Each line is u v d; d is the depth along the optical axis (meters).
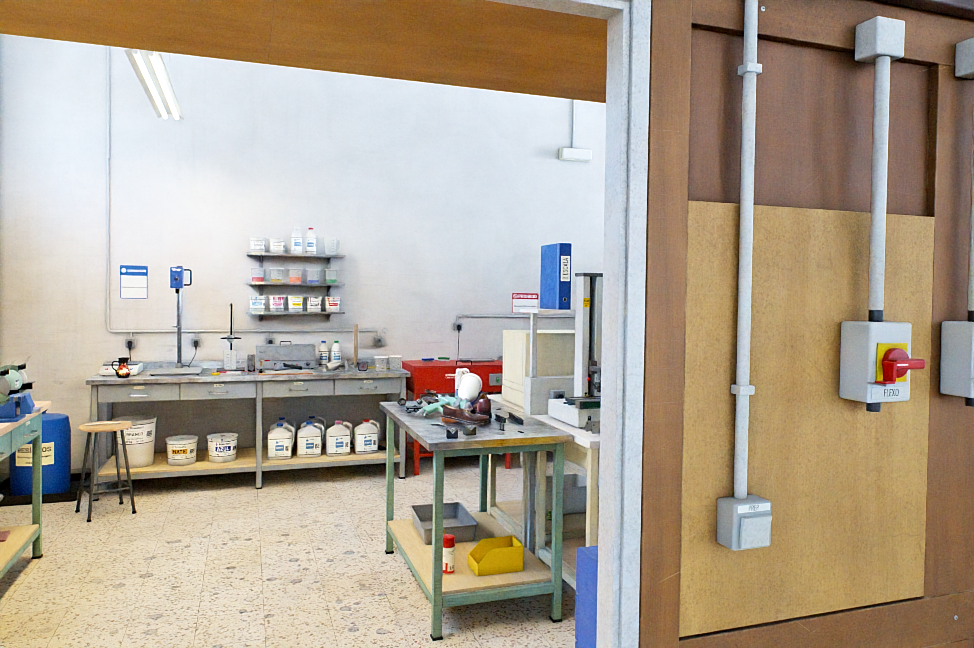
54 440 5.200
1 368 3.907
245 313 6.071
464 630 3.234
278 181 6.130
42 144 5.542
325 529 4.592
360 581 3.769
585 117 7.076
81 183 5.637
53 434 5.194
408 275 6.529
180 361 5.751
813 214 1.152
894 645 1.237
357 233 6.365
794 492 1.155
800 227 1.144
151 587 3.656
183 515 4.839
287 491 5.459
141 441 5.329
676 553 1.082
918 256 1.230
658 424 1.065
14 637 3.111
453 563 3.392
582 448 3.295
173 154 5.851
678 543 1.082
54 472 5.207
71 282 5.634
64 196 5.601
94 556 4.071
